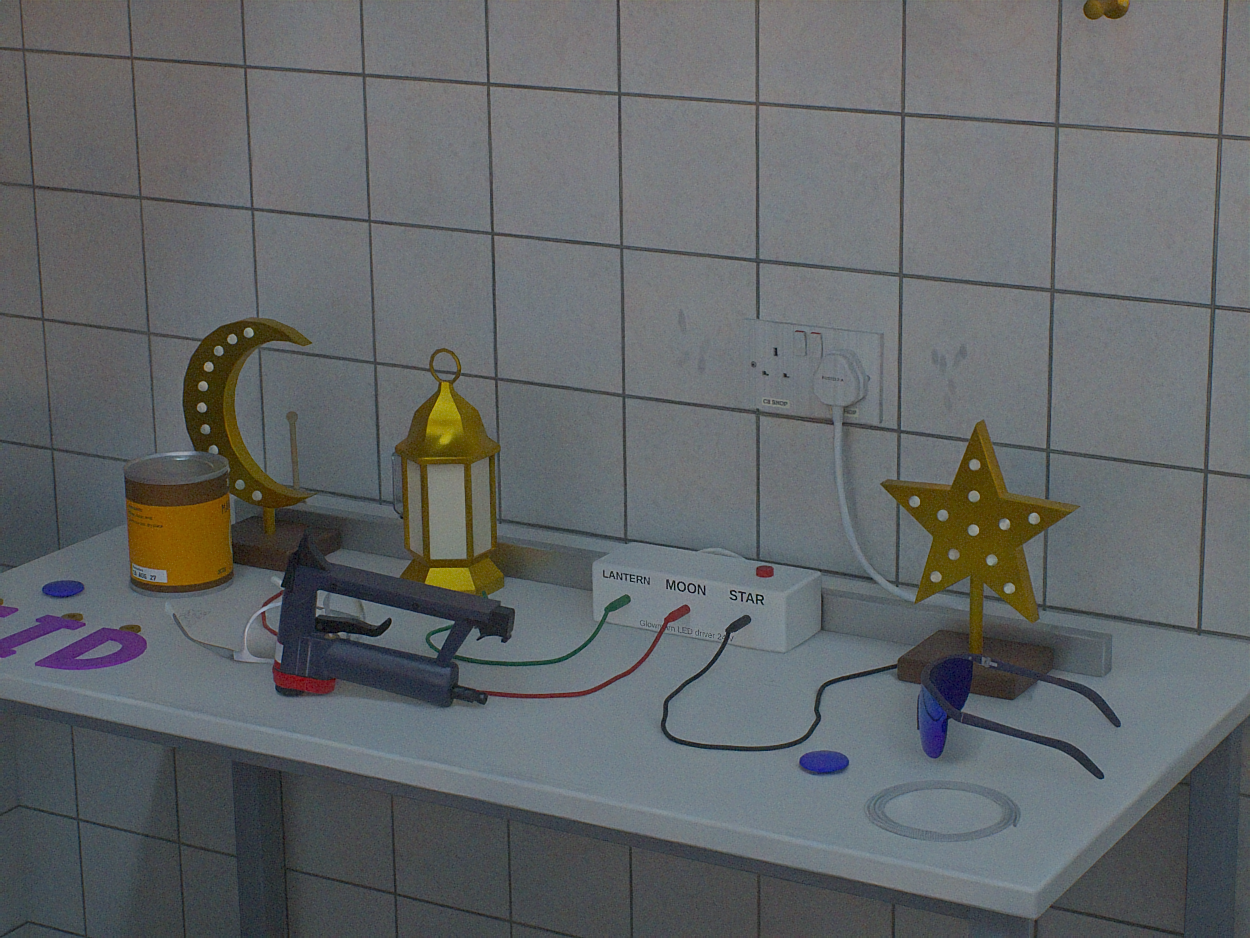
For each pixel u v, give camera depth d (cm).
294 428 299.6
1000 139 260.9
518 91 285.4
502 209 289.8
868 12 264.4
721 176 276.3
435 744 238.1
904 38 263.3
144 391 319.3
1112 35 253.3
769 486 281.9
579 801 227.5
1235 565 259.5
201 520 274.6
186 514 273.7
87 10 310.3
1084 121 256.5
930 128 264.1
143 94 309.3
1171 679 250.6
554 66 282.7
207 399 287.1
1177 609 263.4
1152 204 255.2
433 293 296.5
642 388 286.6
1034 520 244.0
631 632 264.5
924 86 263.4
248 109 302.7
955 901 212.4
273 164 302.8
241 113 303.3
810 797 226.0
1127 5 251.7
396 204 296.1
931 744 232.8
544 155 285.7
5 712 340.7
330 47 295.5
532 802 229.9
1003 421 267.6
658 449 287.4
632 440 288.7
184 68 305.6
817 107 269.4
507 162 288.1
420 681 245.2
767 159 273.3
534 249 289.0
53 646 263.0
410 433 273.2
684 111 276.6
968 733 238.8
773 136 272.4
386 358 301.5
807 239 273.3
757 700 247.0
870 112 266.8
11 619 270.5
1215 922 260.5
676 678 252.5
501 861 310.1
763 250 275.9
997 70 259.5
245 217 306.4
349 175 298.2
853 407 274.2
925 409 271.3
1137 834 271.0
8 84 318.4
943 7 260.6
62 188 318.2
